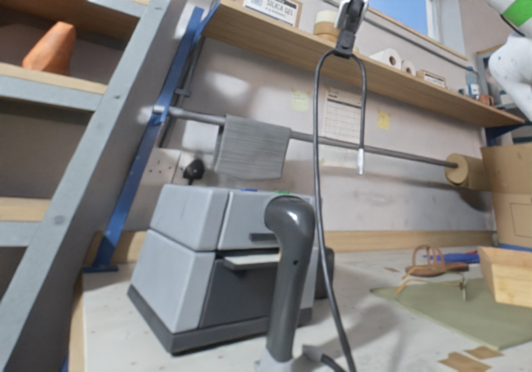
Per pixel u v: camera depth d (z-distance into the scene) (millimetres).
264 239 425
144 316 403
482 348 414
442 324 478
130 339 367
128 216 742
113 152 766
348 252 1025
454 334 452
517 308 575
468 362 375
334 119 1223
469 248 1337
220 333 365
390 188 1281
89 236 689
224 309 375
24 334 590
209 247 385
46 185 675
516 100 605
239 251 445
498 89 2238
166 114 740
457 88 1888
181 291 357
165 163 797
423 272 787
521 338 444
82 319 419
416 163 1431
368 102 1374
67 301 637
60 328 619
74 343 397
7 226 444
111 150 765
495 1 497
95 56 810
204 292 367
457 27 2245
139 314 436
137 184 721
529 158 1085
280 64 1157
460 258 994
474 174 1357
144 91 852
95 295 491
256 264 389
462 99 1372
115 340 362
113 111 564
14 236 445
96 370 304
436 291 643
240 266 376
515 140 1820
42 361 592
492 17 2650
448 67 1908
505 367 371
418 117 1557
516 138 1820
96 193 721
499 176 1158
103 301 471
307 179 1064
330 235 1007
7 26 725
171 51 932
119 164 765
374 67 1106
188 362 329
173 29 958
